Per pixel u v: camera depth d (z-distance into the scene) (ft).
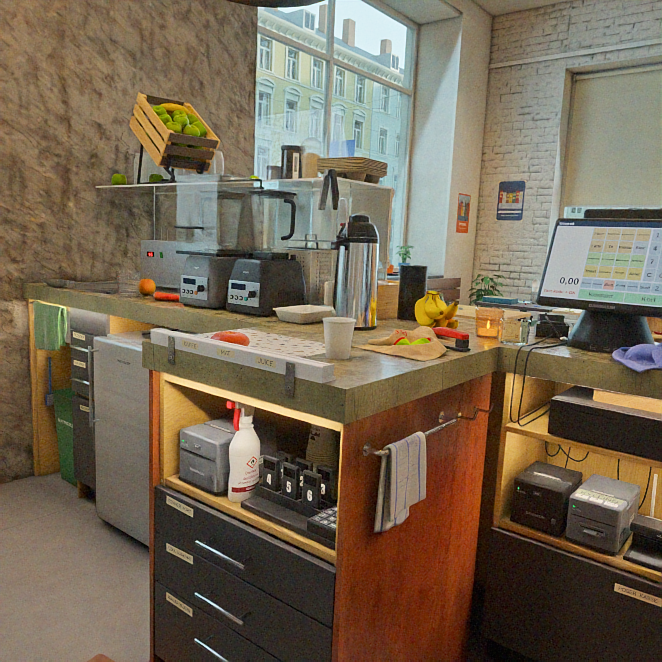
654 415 4.867
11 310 9.482
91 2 9.750
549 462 6.759
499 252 21.789
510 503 5.984
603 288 5.296
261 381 4.158
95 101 10.075
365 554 4.148
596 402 5.201
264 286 6.746
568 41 19.636
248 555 4.530
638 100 19.236
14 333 9.542
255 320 6.517
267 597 4.440
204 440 4.919
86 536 8.184
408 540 4.630
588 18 19.193
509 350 5.465
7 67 8.960
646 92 19.074
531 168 20.765
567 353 5.316
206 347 4.496
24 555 7.644
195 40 11.421
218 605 4.626
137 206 10.917
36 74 9.317
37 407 9.941
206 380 4.533
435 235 20.787
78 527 8.420
